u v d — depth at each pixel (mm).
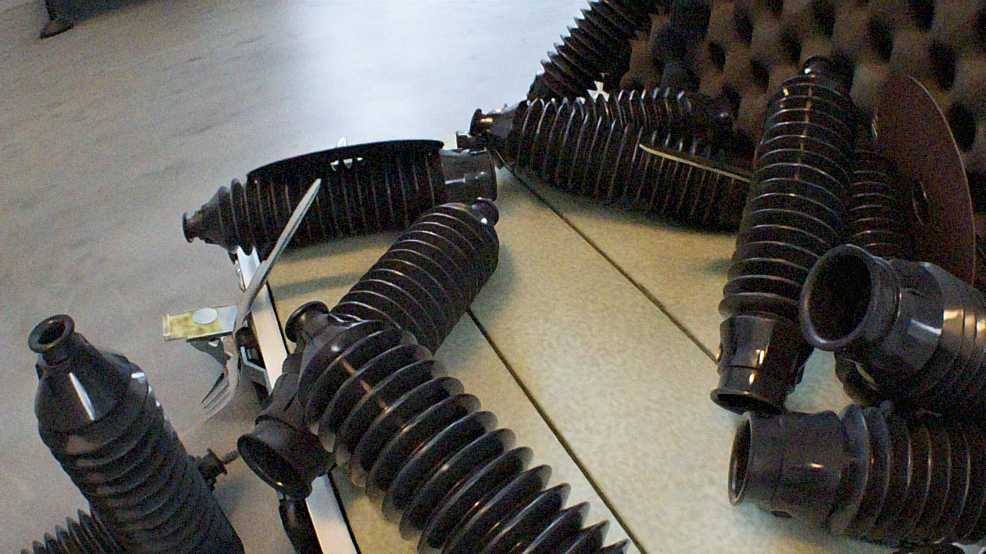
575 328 316
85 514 290
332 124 769
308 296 347
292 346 316
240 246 356
